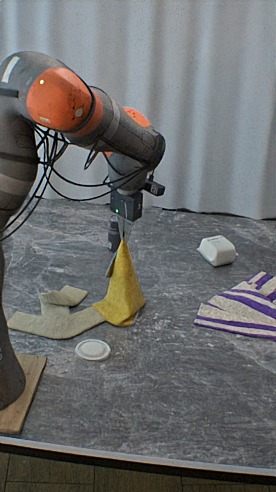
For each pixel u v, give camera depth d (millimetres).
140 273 2266
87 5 2377
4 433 1586
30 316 2004
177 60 2434
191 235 2518
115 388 1754
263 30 2343
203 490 2433
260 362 1874
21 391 1687
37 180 2727
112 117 1555
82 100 1367
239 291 2151
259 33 2352
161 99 2518
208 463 1535
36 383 1732
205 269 2308
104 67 2474
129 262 1982
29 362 1805
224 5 2323
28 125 1459
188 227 2573
